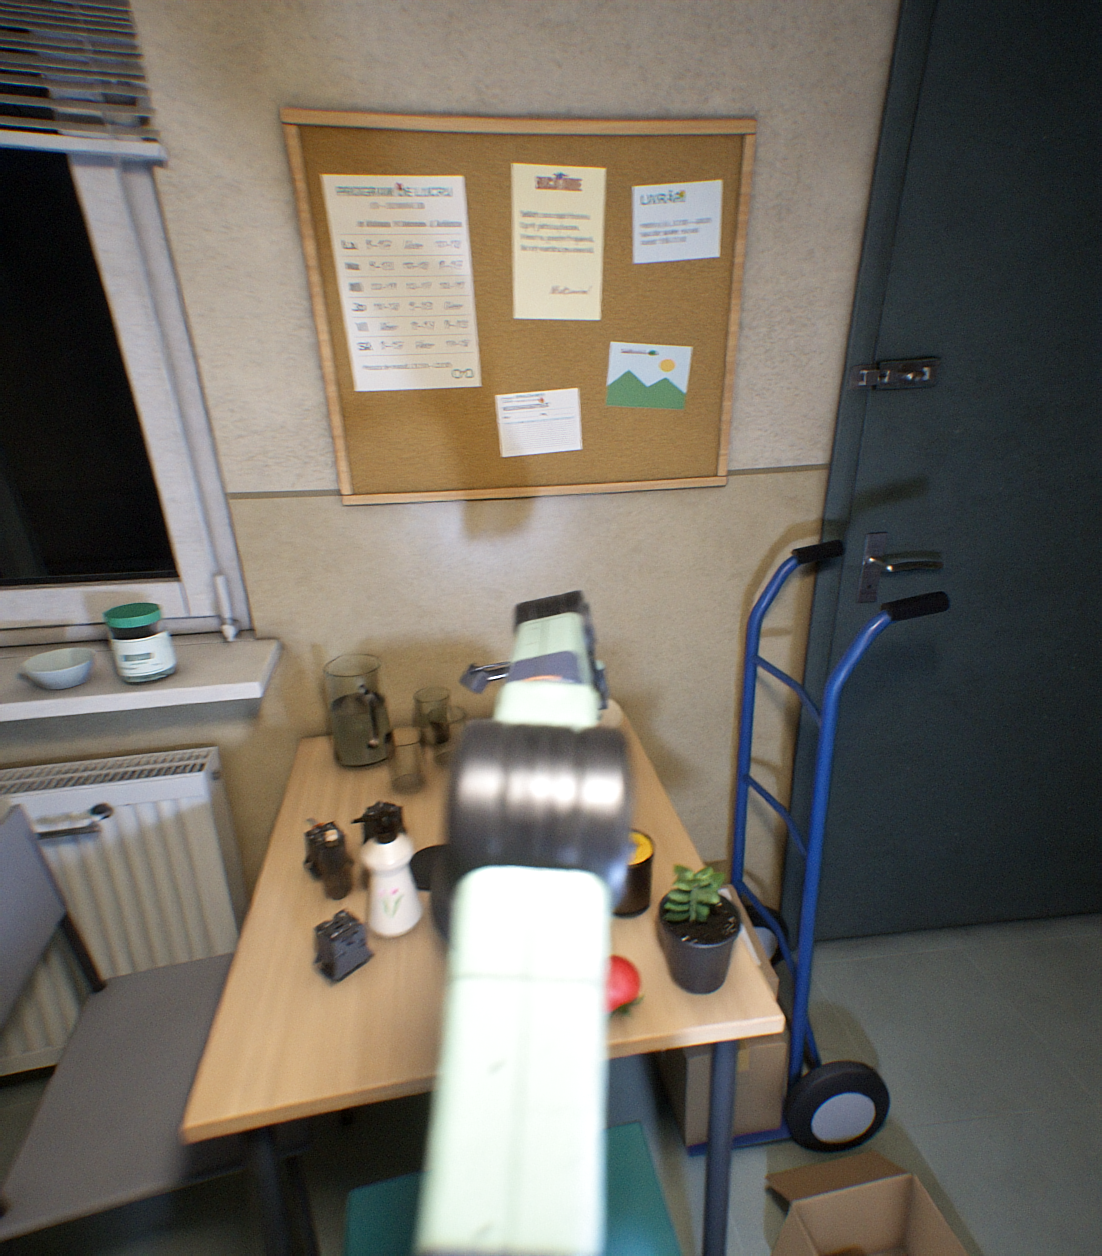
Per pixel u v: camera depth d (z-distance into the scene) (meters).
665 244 1.330
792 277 1.398
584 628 0.765
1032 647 1.794
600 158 1.269
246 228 1.237
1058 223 1.446
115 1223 1.500
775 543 1.589
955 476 1.600
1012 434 1.586
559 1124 0.354
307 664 1.520
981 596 1.720
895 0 1.276
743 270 1.379
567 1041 0.365
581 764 0.405
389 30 1.179
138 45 1.144
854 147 1.340
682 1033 0.921
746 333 1.420
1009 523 1.662
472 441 1.397
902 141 1.336
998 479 1.619
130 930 1.533
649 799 1.341
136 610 1.294
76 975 1.550
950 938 2.068
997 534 1.668
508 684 0.540
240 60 1.165
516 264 1.303
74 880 1.473
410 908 1.054
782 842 1.899
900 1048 1.775
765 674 1.707
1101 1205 1.508
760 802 1.841
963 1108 1.657
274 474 1.376
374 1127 1.625
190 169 1.200
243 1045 0.921
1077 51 1.350
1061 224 1.447
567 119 1.253
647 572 1.566
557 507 1.482
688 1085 1.506
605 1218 1.023
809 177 1.344
